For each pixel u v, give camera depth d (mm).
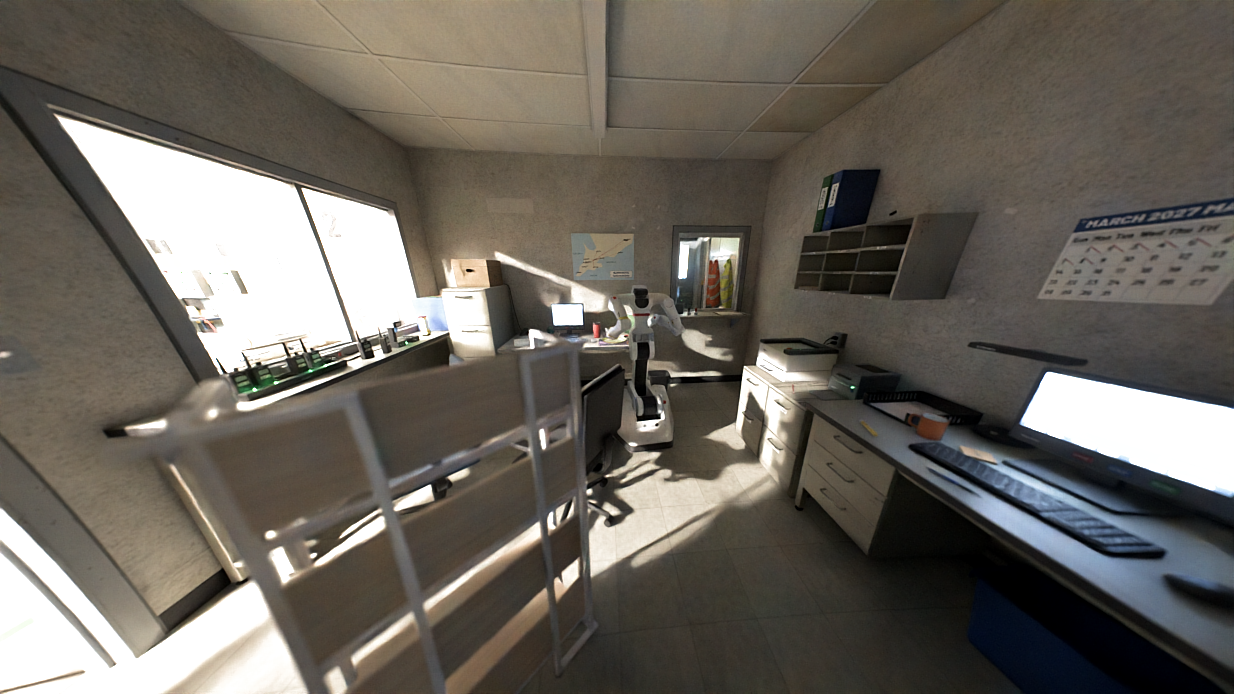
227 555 1398
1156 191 1045
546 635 985
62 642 1180
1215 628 684
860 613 1286
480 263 2664
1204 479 873
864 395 1582
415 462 575
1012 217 1323
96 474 1142
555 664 1043
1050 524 886
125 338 1193
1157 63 1064
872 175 1861
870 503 1294
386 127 2369
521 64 1614
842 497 1441
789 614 1273
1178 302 1010
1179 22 1044
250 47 1635
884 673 1117
